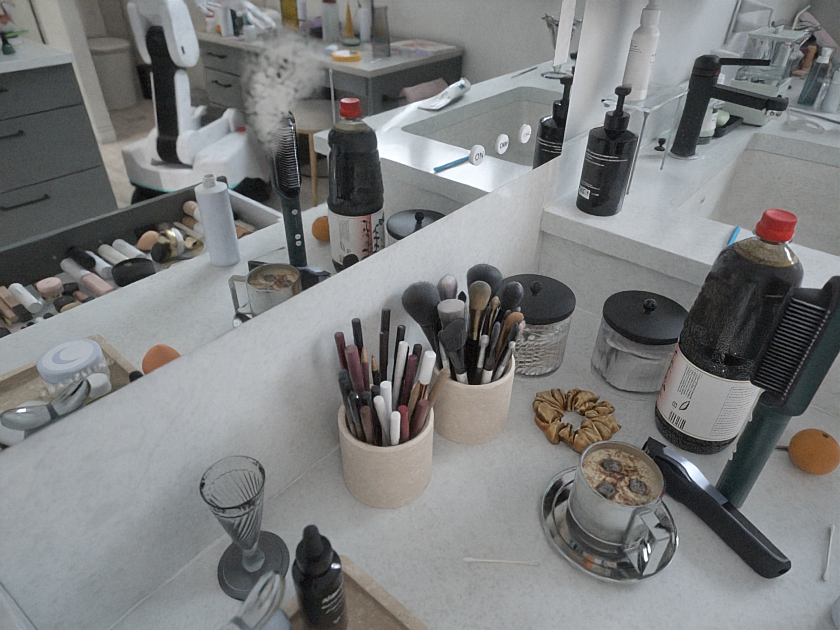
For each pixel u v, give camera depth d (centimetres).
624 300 73.7
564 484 61.5
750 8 123.3
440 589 52.7
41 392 35.0
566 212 84.3
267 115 39.7
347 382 50.9
